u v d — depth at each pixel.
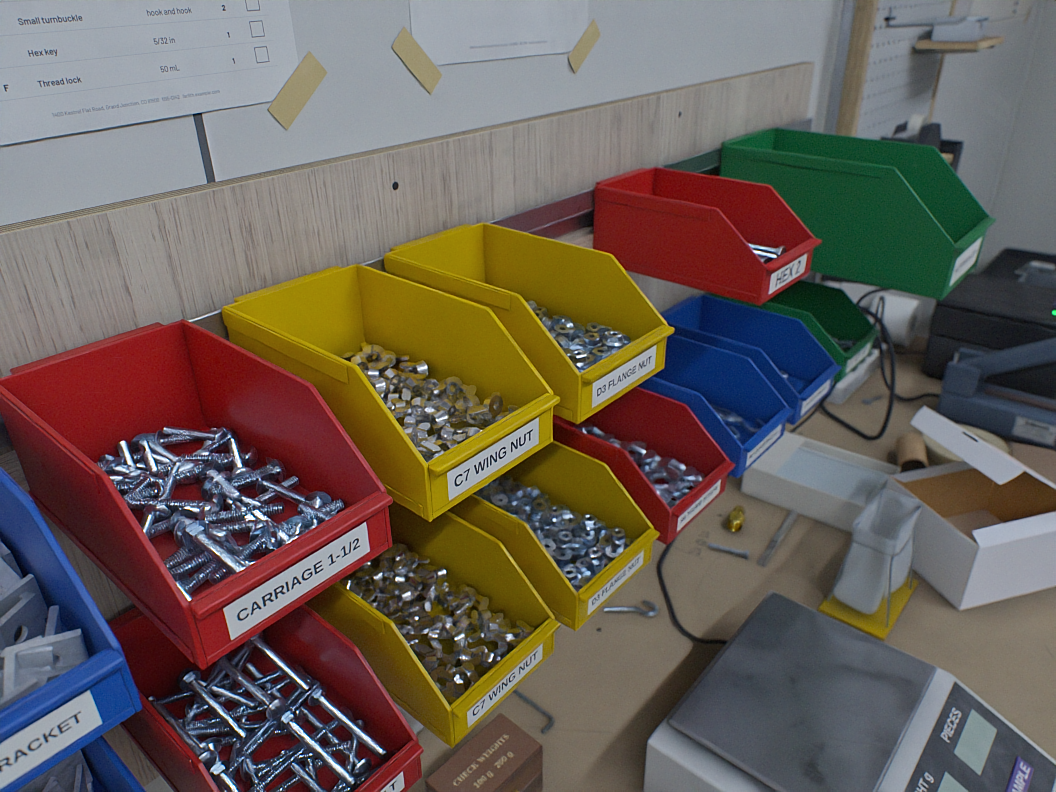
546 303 0.614
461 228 0.616
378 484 0.375
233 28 0.465
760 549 1.073
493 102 0.648
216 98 0.469
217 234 0.476
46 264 0.408
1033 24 2.106
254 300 0.489
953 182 0.880
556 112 0.707
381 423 0.404
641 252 0.727
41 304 0.412
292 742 0.493
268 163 0.509
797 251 0.685
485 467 0.432
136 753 0.541
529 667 0.539
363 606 0.501
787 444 1.219
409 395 0.501
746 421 0.837
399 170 0.569
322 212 0.529
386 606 0.599
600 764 0.784
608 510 0.656
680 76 0.853
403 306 0.524
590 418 0.813
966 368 1.298
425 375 0.521
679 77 0.852
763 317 0.925
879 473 1.165
